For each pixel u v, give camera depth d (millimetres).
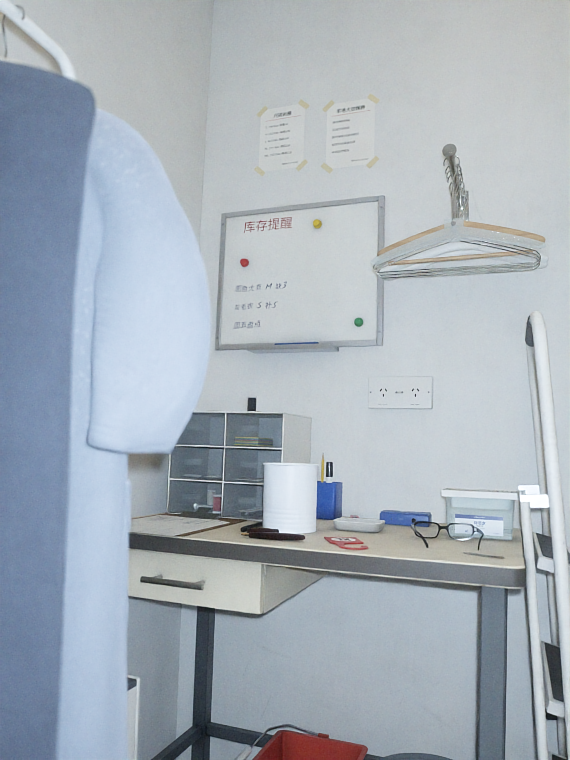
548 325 1541
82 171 512
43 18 1273
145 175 637
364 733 1581
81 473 625
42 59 1273
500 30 1671
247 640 1723
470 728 1493
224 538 1184
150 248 606
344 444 1692
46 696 462
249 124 1918
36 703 460
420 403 1598
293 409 1756
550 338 1536
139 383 583
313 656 1652
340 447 1695
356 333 1704
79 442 629
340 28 1846
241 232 1869
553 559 1056
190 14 1876
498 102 1650
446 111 1699
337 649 1632
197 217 1920
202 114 1952
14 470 477
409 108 1738
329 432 1711
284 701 1665
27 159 510
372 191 1748
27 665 461
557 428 1506
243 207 1890
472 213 1641
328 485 1578
